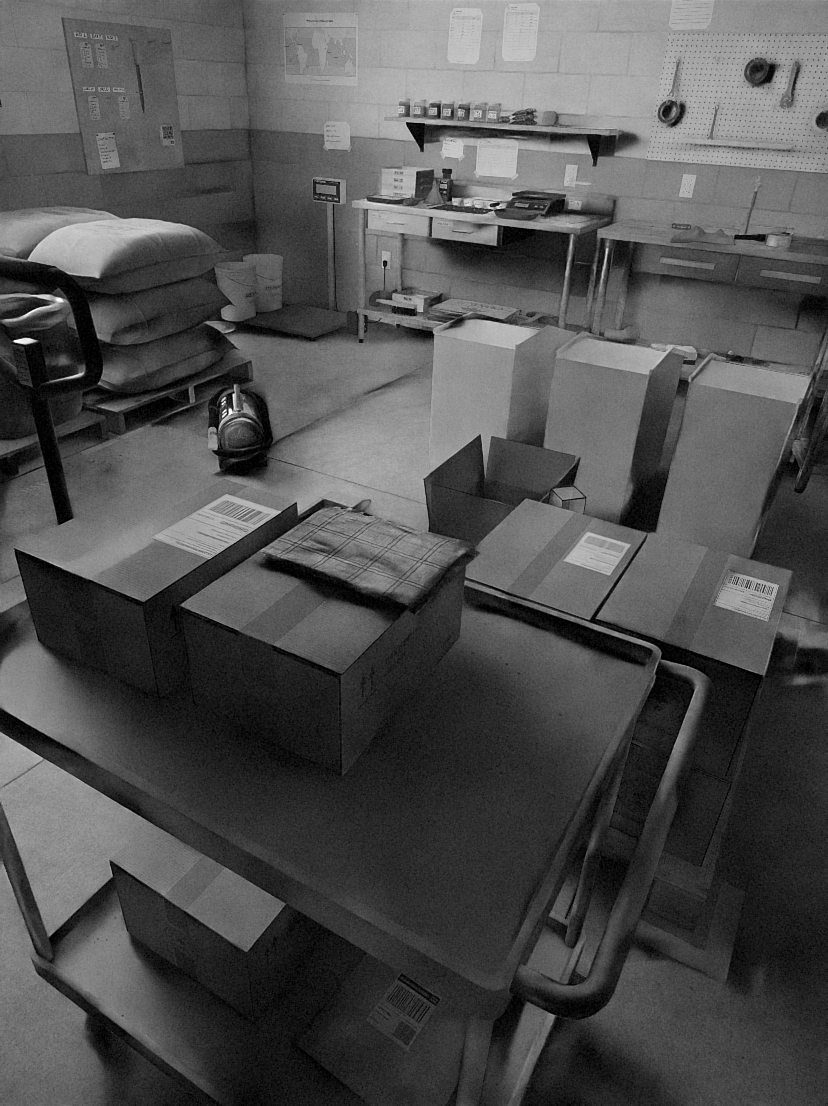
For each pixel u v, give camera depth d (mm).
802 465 3421
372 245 5502
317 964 1357
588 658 1075
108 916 1420
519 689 1013
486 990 649
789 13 3790
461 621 1139
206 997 1301
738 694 1373
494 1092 1193
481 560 1627
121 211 4849
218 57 5163
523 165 4739
